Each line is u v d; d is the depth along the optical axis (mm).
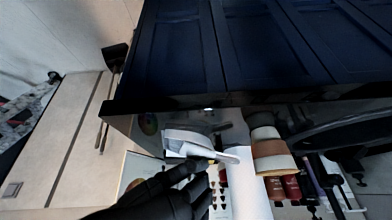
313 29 410
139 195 100
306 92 268
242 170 455
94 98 1122
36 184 819
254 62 354
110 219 83
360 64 331
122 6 852
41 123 1030
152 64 372
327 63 330
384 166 584
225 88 309
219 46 384
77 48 1079
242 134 391
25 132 1288
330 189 554
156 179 115
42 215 748
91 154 891
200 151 371
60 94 1164
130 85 329
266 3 488
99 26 946
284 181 643
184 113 273
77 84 1211
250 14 460
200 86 316
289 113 292
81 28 953
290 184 626
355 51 354
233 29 432
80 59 1166
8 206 769
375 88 264
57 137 965
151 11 505
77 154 896
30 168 868
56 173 844
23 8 839
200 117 291
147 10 511
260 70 340
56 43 1037
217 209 679
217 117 294
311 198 615
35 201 774
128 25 949
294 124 345
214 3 509
